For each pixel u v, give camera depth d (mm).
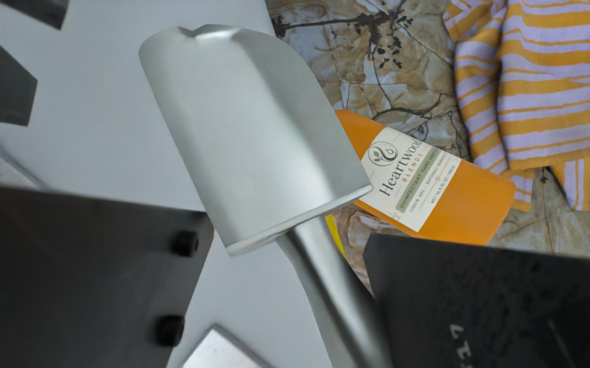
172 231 55
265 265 312
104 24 321
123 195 303
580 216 365
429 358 57
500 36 360
